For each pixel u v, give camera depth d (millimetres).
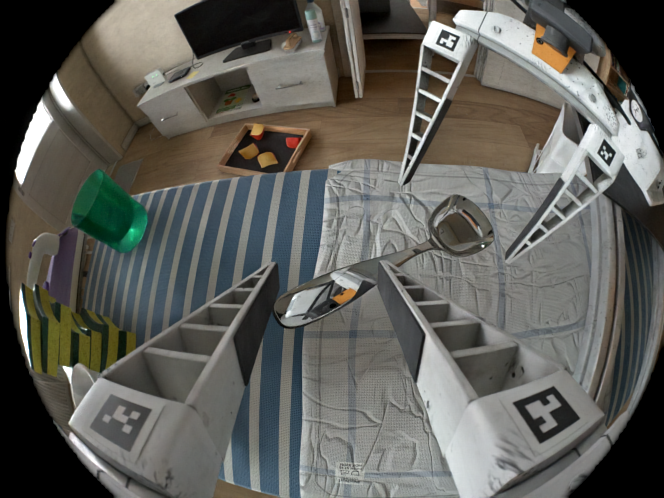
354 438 210
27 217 790
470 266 253
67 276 306
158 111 1487
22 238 733
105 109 1506
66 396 904
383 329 245
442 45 137
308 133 1484
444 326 78
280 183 320
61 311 161
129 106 1741
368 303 255
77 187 1545
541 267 240
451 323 79
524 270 242
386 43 1884
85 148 1547
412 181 296
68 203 1450
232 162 1540
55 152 1145
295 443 214
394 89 1614
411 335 86
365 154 1430
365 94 1624
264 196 316
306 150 1497
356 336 245
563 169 925
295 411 226
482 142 1372
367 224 284
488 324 76
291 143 1474
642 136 141
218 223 313
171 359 59
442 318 95
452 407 53
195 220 321
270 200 313
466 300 242
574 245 240
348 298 141
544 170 1033
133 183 1696
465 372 64
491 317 232
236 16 1046
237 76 1663
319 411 223
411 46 1834
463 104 1501
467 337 80
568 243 242
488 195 277
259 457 210
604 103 84
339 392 228
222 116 1656
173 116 1515
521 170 1276
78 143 1432
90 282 320
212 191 333
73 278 320
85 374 167
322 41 1215
